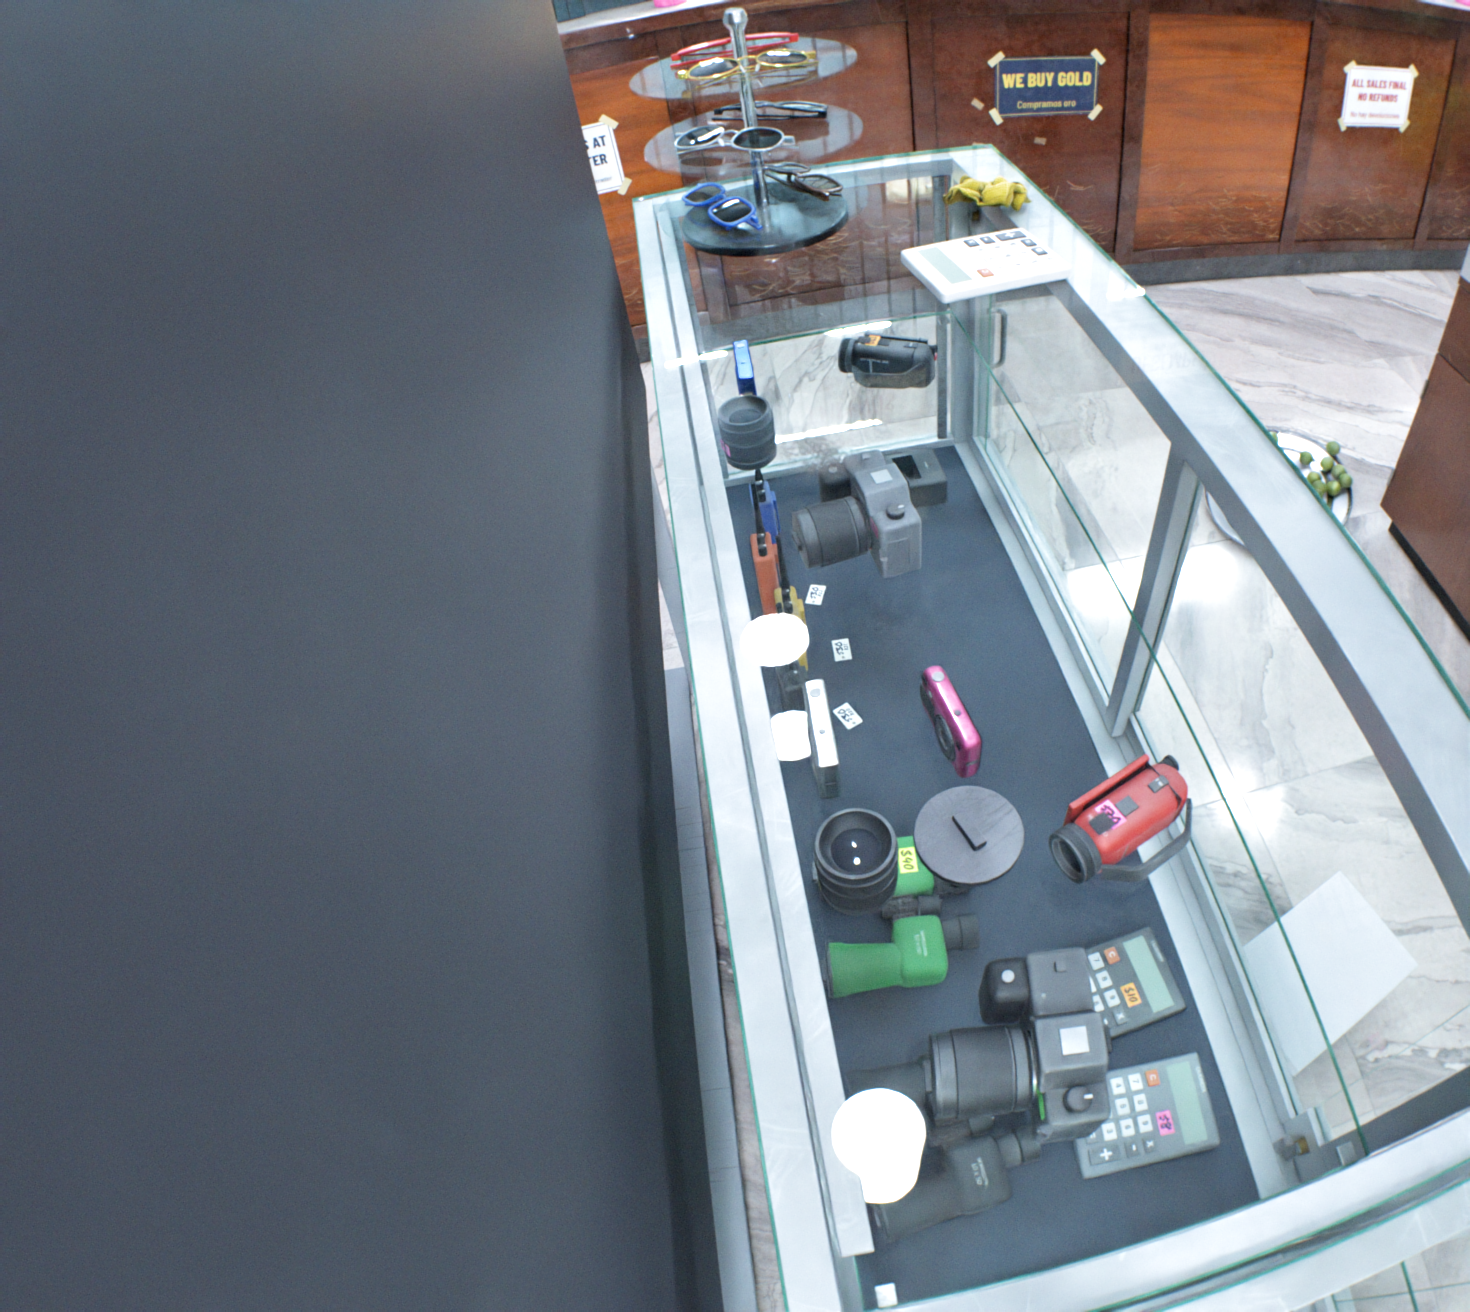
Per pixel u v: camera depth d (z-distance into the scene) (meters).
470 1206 0.211
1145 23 1.906
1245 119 2.129
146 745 0.131
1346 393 2.158
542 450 0.480
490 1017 0.261
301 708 0.187
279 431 0.193
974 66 2.003
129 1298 0.091
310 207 0.217
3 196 0.100
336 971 0.179
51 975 0.098
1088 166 2.240
